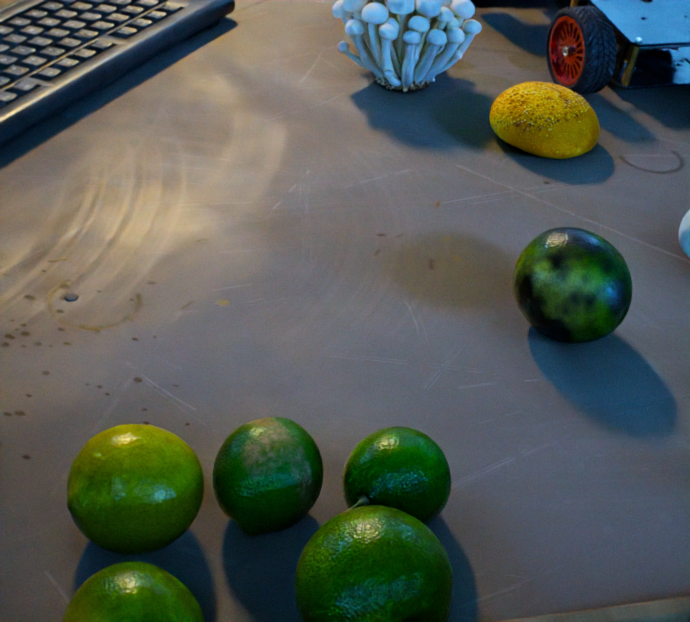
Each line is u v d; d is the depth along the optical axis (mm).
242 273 657
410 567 426
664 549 522
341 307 642
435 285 669
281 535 504
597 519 533
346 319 633
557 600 492
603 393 607
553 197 766
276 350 605
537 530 523
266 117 810
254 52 894
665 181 802
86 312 612
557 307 608
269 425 494
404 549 429
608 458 567
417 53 836
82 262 648
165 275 647
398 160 782
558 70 899
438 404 585
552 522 528
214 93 831
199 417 558
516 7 1032
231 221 698
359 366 602
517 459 560
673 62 943
